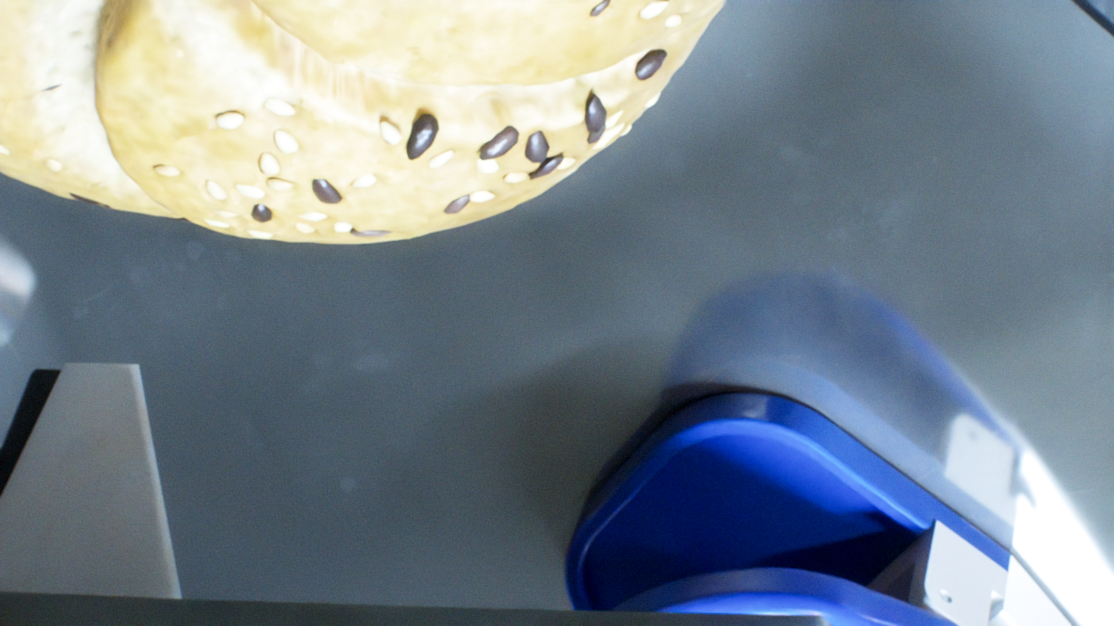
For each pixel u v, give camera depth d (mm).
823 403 319
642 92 269
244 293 330
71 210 330
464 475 337
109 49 256
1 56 261
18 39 259
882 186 301
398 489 341
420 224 274
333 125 258
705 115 302
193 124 259
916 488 320
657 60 266
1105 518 318
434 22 248
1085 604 325
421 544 344
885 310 310
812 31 293
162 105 258
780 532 324
